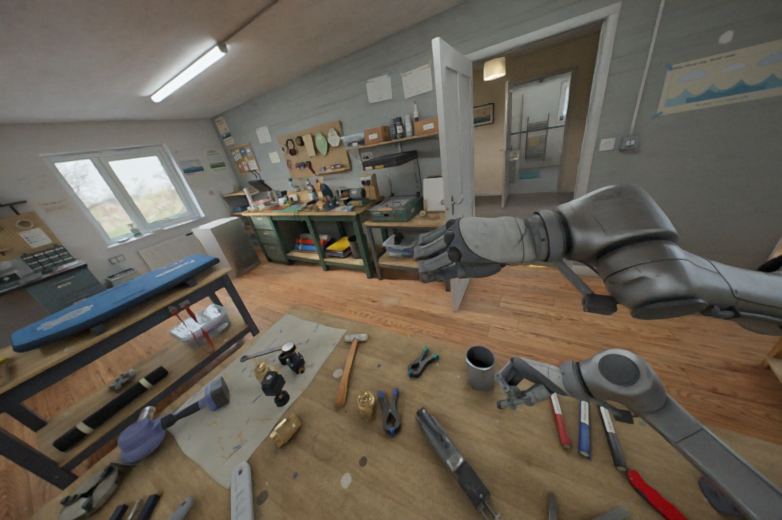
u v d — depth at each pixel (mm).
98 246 3064
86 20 1255
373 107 2558
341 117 2800
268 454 607
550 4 1627
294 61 2332
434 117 2309
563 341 1689
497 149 4735
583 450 493
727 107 1470
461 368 726
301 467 569
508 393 496
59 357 1258
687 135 1598
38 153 2644
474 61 1987
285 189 3905
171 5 1269
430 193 2439
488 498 462
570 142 4149
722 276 228
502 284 2383
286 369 841
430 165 2545
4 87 1754
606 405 422
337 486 525
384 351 836
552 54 3769
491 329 1900
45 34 1298
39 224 2665
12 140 2507
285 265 3776
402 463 541
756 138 1470
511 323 1918
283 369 844
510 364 523
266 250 3906
